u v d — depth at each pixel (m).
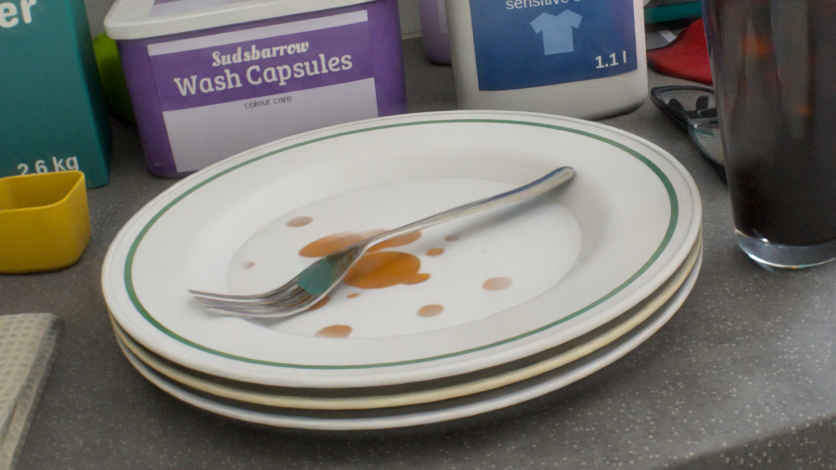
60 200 0.587
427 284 0.466
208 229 0.512
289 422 0.378
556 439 0.395
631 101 0.704
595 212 0.504
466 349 0.386
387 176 0.577
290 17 0.647
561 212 0.523
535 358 0.391
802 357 0.429
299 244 0.513
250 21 0.641
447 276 0.472
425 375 0.369
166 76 0.642
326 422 0.375
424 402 0.373
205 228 0.512
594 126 0.577
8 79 0.627
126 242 0.490
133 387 0.446
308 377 0.370
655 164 0.525
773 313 0.463
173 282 0.458
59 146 0.650
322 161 0.579
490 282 0.462
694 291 0.488
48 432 0.415
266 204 0.546
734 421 0.394
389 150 0.587
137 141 0.744
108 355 0.473
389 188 0.568
